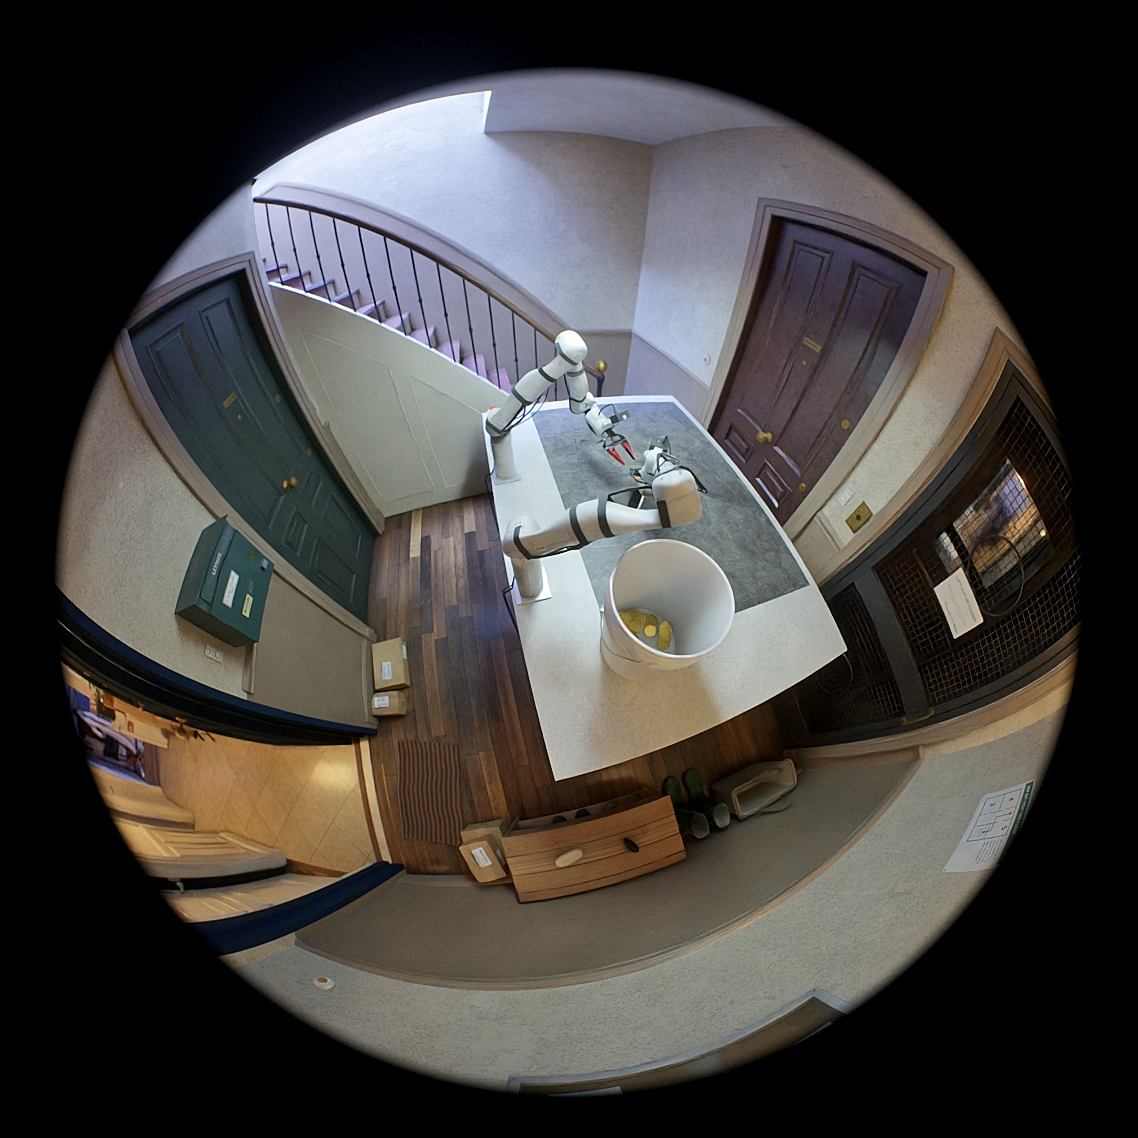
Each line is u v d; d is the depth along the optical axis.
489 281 1.568
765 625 1.015
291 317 0.761
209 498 0.556
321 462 1.479
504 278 1.571
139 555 0.242
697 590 0.801
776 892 0.451
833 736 1.104
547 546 0.746
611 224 1.255
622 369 2.561
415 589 2.015
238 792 1.061
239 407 0.684
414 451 1.907
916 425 0.493
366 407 1.483
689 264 1.180
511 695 1.696
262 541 0.886
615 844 0.962
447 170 0.589
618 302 1.926
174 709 0.370
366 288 1.254
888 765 0.705
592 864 0.916
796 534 1.261
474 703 1.663
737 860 0.755
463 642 1.843
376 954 0.329
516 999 0.244
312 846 1.042
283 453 1.086
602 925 0.598
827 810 0.742
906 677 0.698
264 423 0.894
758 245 0.677
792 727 1.441
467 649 1.822
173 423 0.320
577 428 1.554
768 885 0.509
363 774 1.382
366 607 1.914
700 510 0.579
